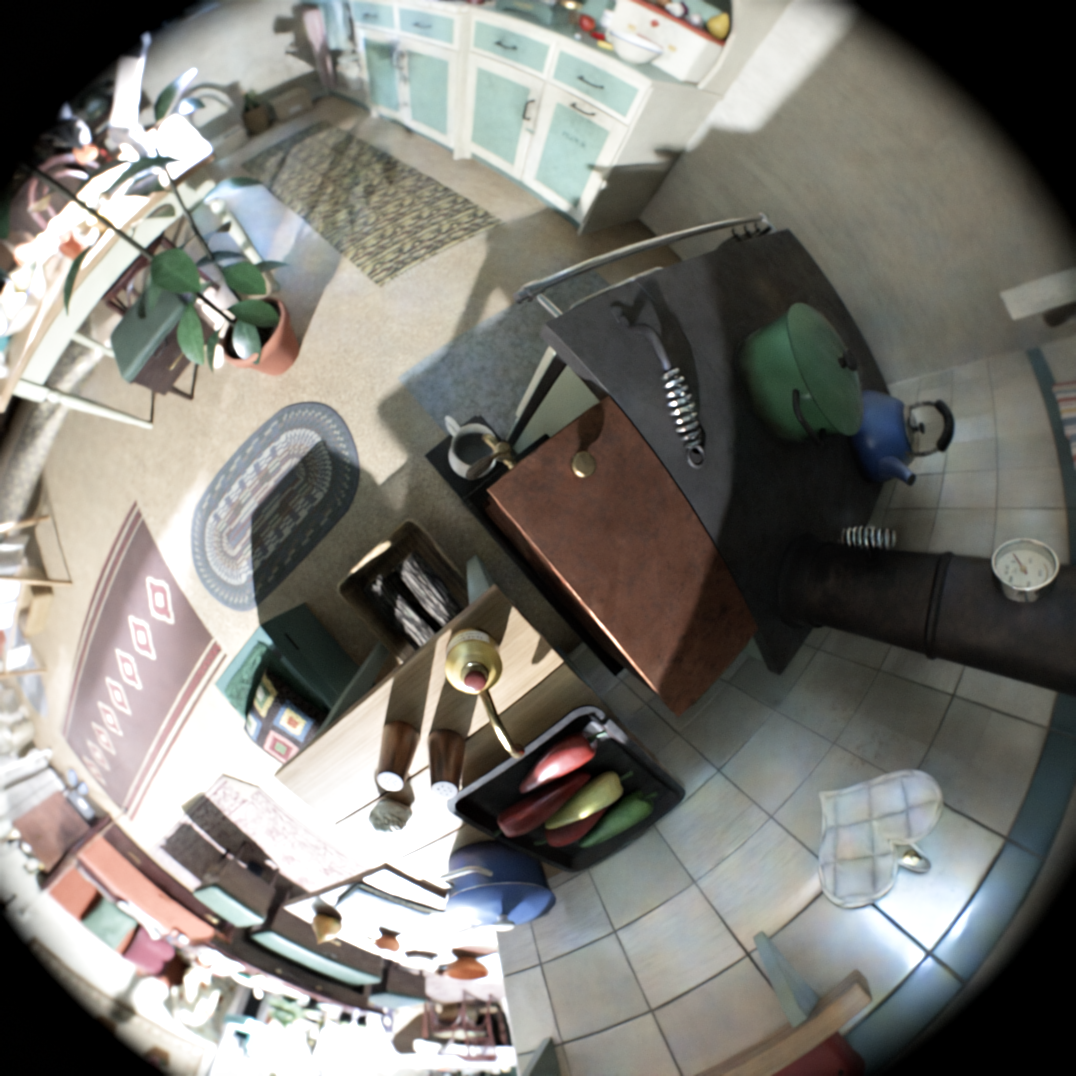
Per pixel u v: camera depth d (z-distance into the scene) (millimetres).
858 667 377
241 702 711
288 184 825
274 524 1020
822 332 271
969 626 130
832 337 275
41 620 614
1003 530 205
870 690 327
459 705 390
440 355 1090
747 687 563
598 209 972
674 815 435
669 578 381
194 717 958
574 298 1157
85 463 736
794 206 580
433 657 381
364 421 1064
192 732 953
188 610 948
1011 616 87
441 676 384
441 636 382
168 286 292
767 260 402
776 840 269
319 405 1023
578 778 396
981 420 311
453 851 401
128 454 824
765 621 418
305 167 824
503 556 1174
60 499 687
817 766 316
